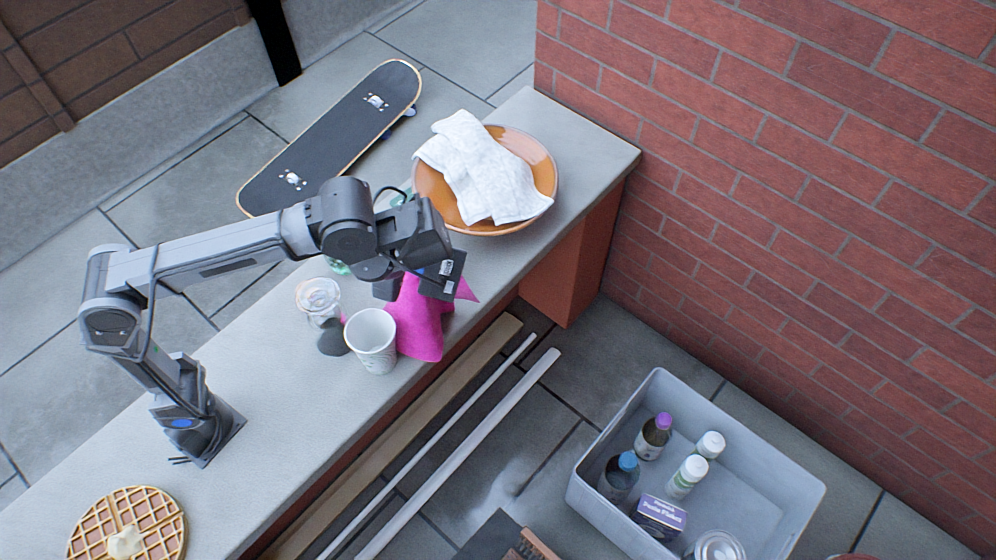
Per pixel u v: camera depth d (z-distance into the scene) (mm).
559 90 1408
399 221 695
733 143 1174
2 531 940
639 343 1762
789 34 962
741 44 1030
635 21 1145
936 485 1392
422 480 1568
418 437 1628
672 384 1472
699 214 1360
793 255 1251
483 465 1586
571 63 1327
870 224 1082
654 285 1647
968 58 812
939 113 883
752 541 1464
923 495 1446
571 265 1536
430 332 1049
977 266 992
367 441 1607
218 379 1073
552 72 1385
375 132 2149
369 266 720
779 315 1393
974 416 1192
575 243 1459
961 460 1290
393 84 2245
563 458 1592
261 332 1121
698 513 1502
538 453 1600
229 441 1014
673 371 1715
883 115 943
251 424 1029
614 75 1267
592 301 1838
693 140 1236
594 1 1179
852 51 913
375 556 1474
